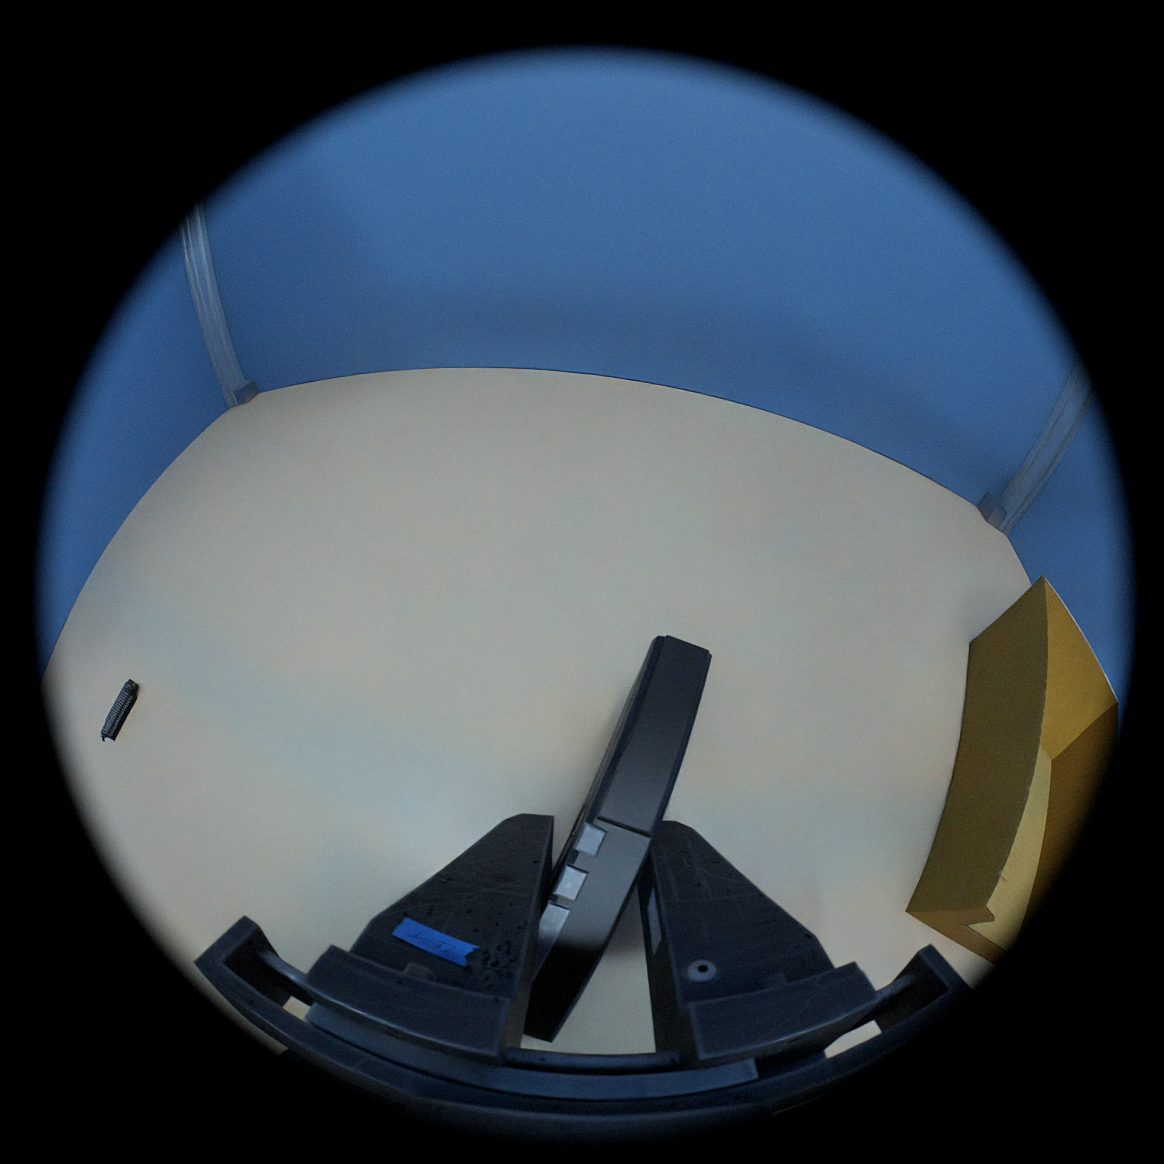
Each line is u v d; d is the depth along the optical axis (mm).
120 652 146
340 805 135
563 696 179
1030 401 185
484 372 401
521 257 288
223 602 192
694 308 311
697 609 213
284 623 189
